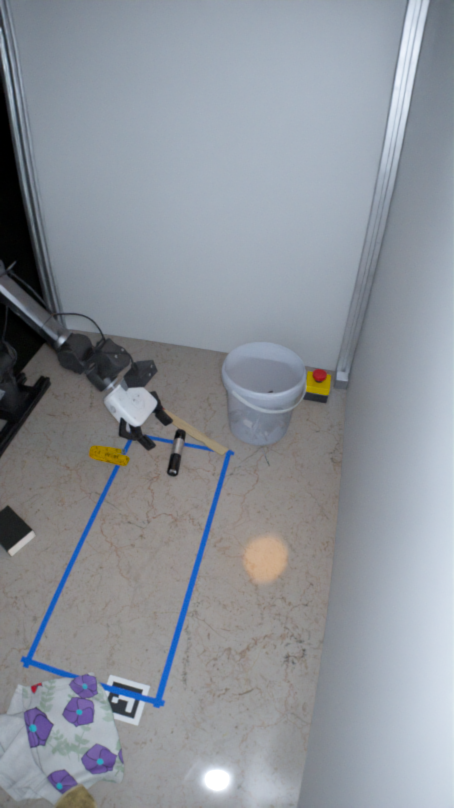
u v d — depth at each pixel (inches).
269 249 46.27
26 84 37.46
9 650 30.60
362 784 14.45
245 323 53.45
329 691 25.60
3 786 23.58
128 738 26.94
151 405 43.46
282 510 41.23
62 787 23.34
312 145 37.81
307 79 33.62
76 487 41.98
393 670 15.53
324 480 43.78
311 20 29.97
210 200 43.74
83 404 49.79
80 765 24.73
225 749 26.79
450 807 8.38
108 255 50.59
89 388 51.65
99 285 53.81
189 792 24.57
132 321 56.70
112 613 33.64
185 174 42.24
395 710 13.93
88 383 52.24
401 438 22.97
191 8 30.85
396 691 14.48
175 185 43.26
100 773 24.39
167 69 35.03
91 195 45.57
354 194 40.20
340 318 50.18
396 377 26.74
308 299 49.42
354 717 18.59
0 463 43.40
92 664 30.59
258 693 29.77
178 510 40.81
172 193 43.93
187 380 53.19
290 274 47.78
